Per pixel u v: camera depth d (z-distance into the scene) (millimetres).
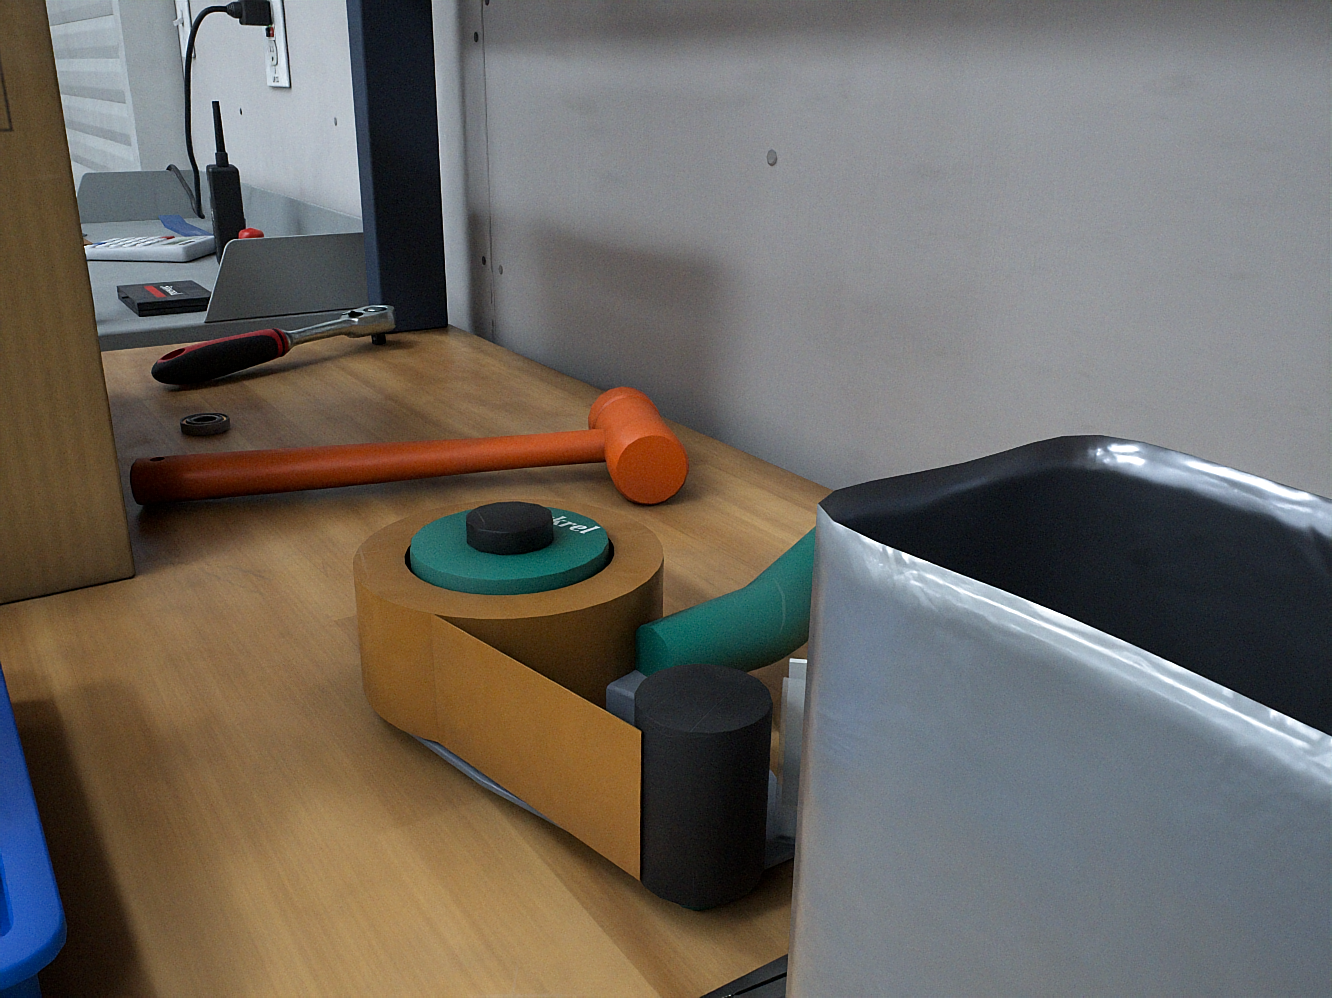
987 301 580
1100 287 524
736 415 777
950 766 142
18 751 331
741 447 779
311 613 508
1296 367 456
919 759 146
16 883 277
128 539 533
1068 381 548
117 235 1645
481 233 1059
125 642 480
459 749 378
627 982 304
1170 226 490
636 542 430
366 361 952
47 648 474
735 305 756
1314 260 443
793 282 703
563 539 419
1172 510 185
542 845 357
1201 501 180
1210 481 178
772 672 464
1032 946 138
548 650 376
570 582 396
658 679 323
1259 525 172
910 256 618
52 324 488
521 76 941
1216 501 178
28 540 508
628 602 390
